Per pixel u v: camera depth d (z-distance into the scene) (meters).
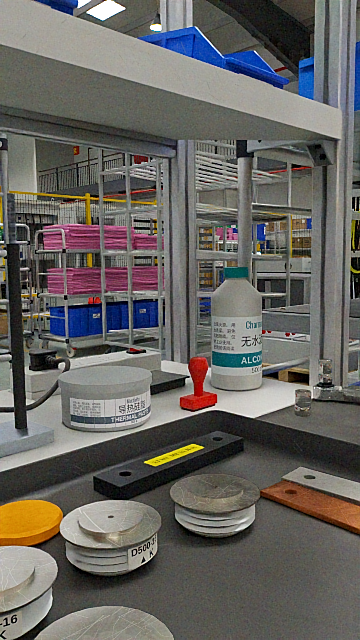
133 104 0.596
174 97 0.528
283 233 16.040
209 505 0.346
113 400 0.577
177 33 0.615
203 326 5.741
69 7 0.442
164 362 0.974
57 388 0.688
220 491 0.360
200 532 0.349
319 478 0.434
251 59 0.671
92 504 0.350
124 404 0.583
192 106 0.570
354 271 3.346
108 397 0.576
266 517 0.381
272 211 1.108
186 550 0.339
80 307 5.902
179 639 0.260
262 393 0.742
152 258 6.647
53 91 0.563
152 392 0.738
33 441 0.534
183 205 0.946
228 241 9.827
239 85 0.568
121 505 0.341
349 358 3.882
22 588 0.261
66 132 0.781
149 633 0.228
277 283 7.135
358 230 3.731
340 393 0.683
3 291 5.939
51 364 0.734
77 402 0.581
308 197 15.346
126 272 5.771
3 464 0.494
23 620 0.254
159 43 0.640
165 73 0.497
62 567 0.322
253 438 0.524
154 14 14.921
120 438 0.472
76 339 5.355
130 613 0.242
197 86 0.526
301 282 6.875
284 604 0.285
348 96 0.728
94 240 5.458
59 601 0.290
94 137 0.815
